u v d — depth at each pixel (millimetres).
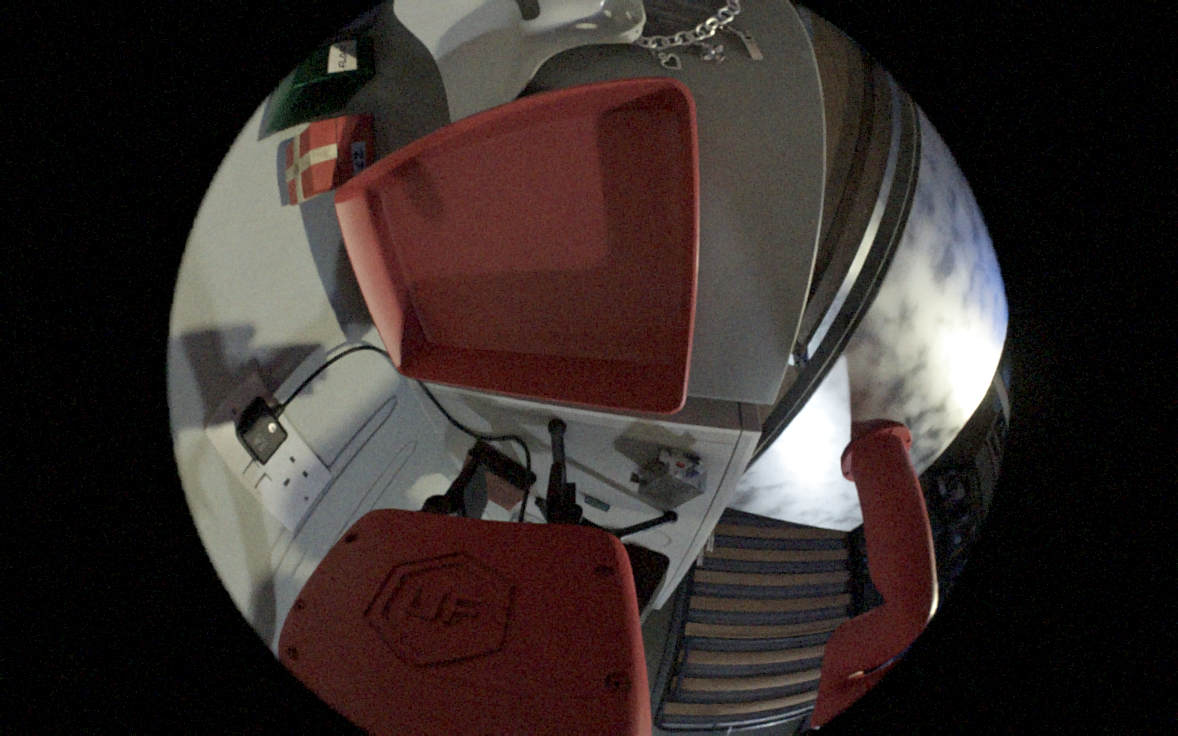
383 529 77
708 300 175
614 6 68
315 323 217
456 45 96
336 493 244
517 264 195
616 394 189
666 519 325
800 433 319
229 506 104
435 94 128
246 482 130
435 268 215
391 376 326
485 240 189
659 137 124
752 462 380
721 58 85
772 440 346
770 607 720
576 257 180
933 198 107
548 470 350
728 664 600
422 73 117
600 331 209
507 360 231
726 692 512
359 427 282
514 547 79
